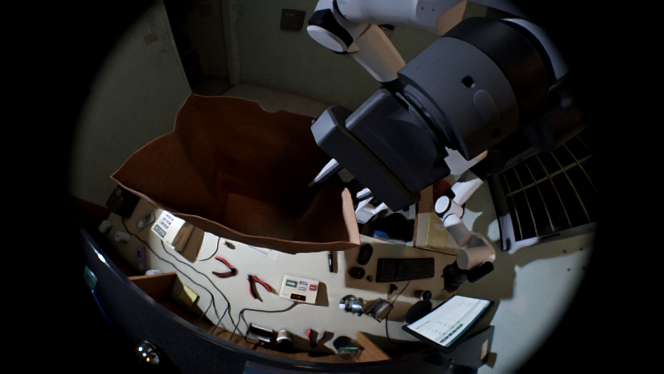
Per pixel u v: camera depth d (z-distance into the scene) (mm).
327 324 484
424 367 213
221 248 513
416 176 104
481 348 252
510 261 460
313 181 158
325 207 205
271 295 491
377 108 82
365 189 147
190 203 198
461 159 354
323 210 210
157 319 125
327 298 546
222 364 133
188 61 1382
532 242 416
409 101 83
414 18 66
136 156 73
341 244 122
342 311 529
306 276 572
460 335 260
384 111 82
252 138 214
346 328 489
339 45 163
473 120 50
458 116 53
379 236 1524
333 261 633
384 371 203
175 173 143
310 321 475
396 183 111
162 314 139
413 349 447
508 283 406
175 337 124
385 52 206
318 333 452
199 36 1151
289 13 979
